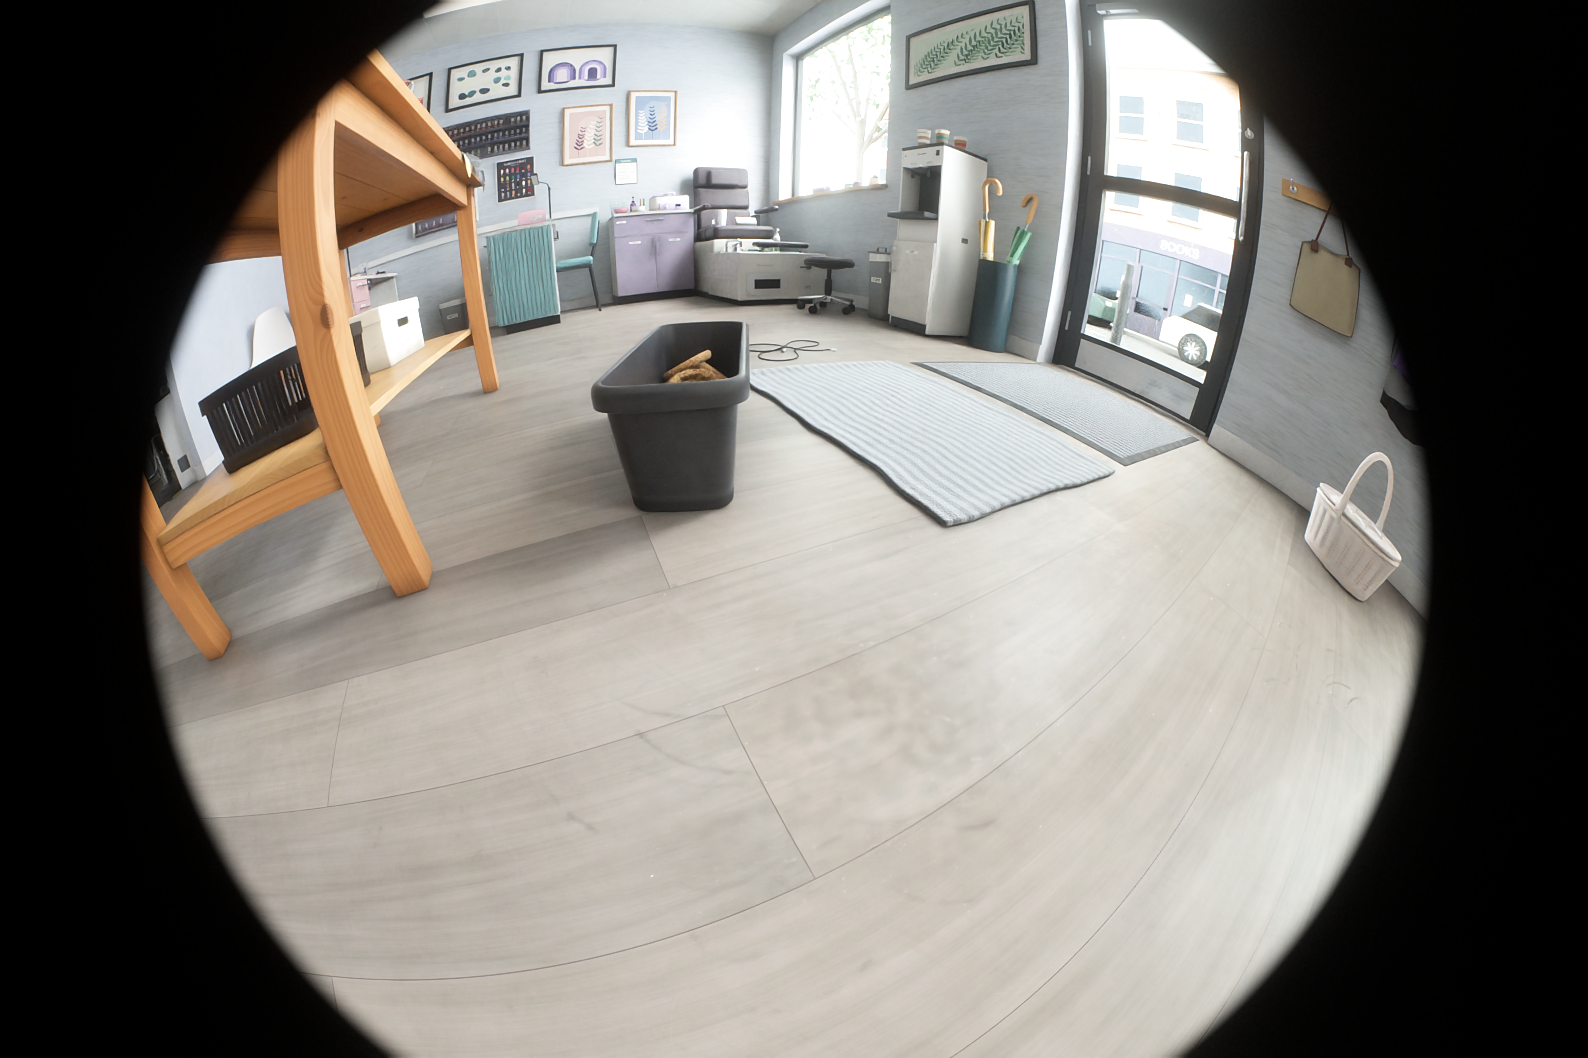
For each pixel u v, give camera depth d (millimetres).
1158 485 840
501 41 1516
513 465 799
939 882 264
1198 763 305
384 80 181
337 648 390
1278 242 632
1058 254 1563
